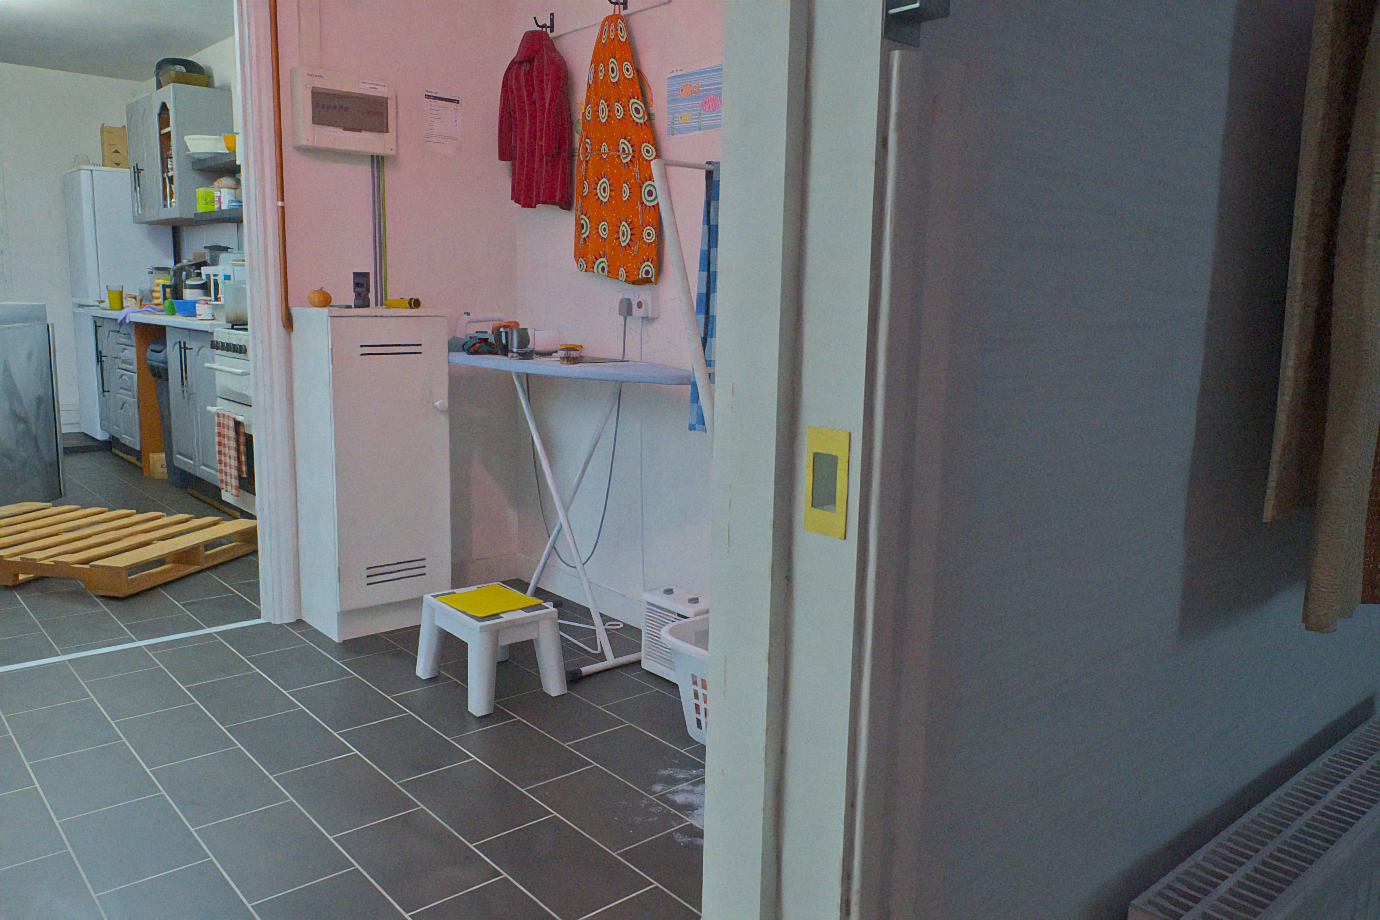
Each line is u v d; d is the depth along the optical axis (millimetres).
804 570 515
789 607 526
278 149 3138
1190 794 801
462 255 3620
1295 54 749
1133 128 610
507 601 2829
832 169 480
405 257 3483
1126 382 645
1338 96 669
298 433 3282
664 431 3210
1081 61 563
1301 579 903
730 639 544
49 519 4226
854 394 481
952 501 509
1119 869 733
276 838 2055
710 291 1196
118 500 5172
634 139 3094
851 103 468
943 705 527
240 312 4410
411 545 3285
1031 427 579
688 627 2636
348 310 3043
